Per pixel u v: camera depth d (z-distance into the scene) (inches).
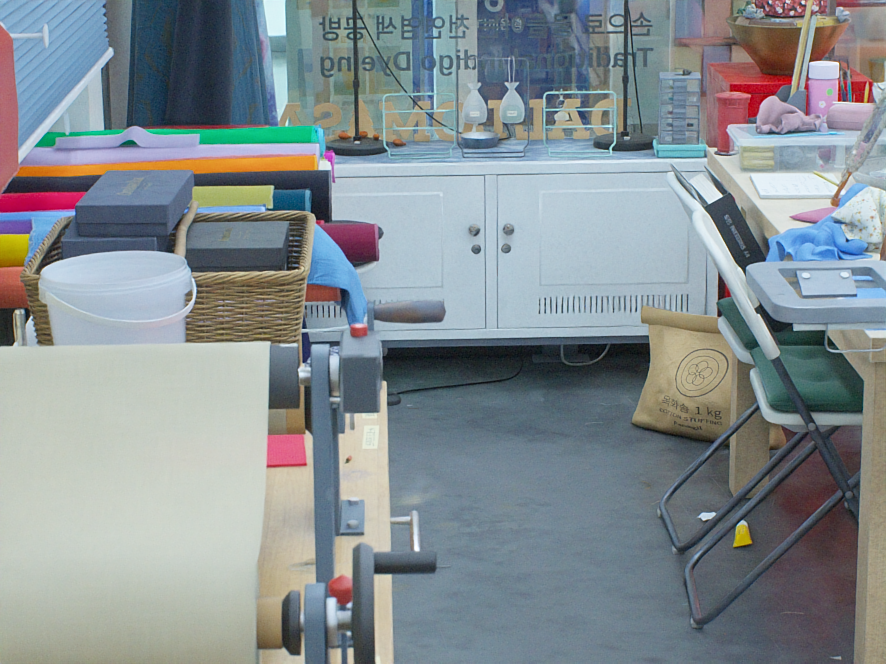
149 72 193.75
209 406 83.99
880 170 192.00
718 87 234.03
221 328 127.70
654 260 230.80
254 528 78.30
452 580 182.60
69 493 80.49
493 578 182.94
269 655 86.58
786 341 181.65
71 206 155.22
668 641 169.56
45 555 76.03
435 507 200.37
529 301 231.56
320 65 244.10
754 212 184.72
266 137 171.17
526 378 241.46
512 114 230.50
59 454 82.24
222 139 171.02
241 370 85.08
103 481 81.07
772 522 195.47
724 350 218.76
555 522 196.10
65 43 158.20
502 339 232.68
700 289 231.80
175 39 189.32
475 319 231.86
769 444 200.21
